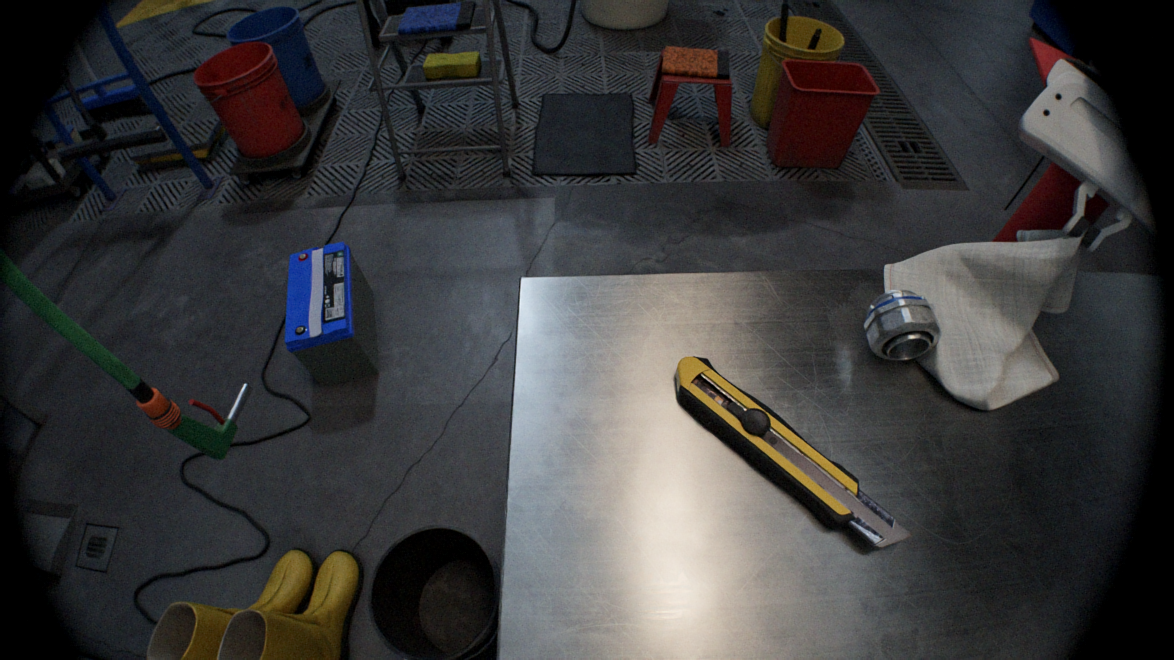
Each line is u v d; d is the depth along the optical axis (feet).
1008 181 6.182
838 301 1.571
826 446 1.314
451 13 5.598
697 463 1.302
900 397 1.383
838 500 1.185
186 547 3.952
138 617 3.619
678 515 1.232
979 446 1.291
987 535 1.162
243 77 5.263
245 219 6.142
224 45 9.118
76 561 3.844
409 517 4.088
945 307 1.512
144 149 6.744
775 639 1.072
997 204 5.932
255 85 5.399
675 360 1.472
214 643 2.717
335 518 4.092
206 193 6.433
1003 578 1.102
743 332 1.518
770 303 1.574
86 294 5.587
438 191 6.257
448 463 4.333
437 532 3.238
